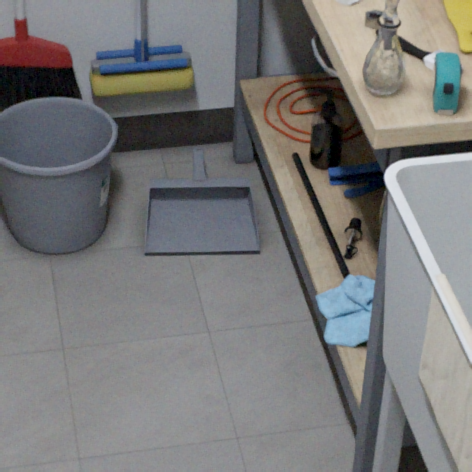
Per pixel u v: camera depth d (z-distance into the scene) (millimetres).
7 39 3016
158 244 3051
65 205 2916
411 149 1947
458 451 1646
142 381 2717
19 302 2893
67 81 3092
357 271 2620
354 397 2411
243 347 2801
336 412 2663
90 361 2758
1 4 3020
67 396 2680
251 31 3073
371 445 2345
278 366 2760
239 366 2757
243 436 2608
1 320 2847
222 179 3150
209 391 2700
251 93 3103
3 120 2995
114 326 2841
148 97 3253
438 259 1961
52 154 3117
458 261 1971
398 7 2111
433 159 1863
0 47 3004
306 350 2799
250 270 2993
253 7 3034
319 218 2728
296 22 3201
